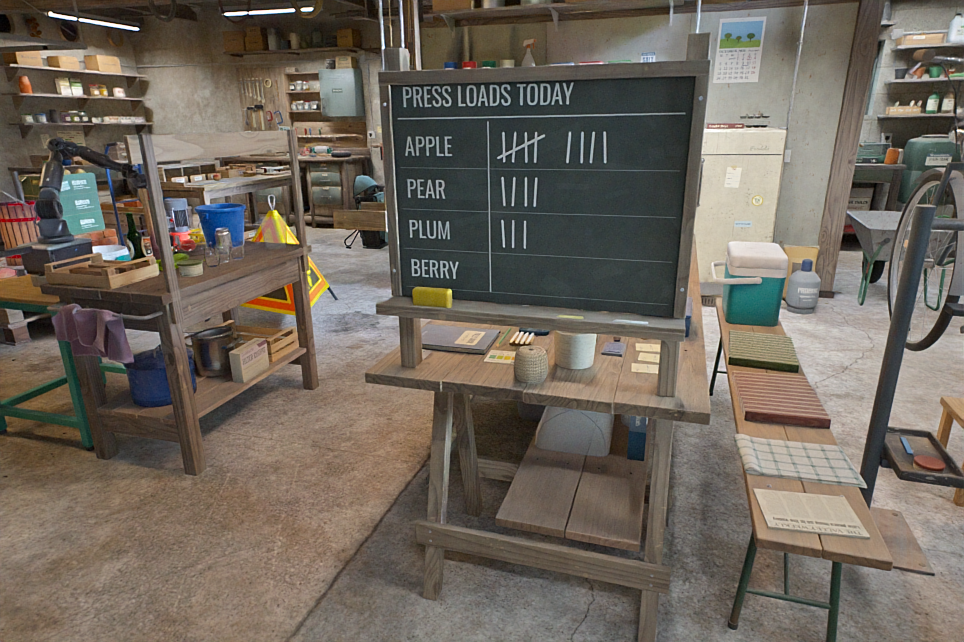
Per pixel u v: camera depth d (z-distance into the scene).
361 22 7.598
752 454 1.660
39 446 2.678
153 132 8.985
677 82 1.119
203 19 8.211
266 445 2.657
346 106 7.737
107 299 2.244
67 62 7.537
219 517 2.182
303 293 3.027
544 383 1.393
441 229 1.342
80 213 5.078
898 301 1.811
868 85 4.222
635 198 1.201
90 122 8.136
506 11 4.585
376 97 7.830
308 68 7.983
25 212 3.864
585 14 4.634
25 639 1.689
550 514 1.747
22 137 7.318
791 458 1.656
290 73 7.917
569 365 1.467
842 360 3.509
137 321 2.291
